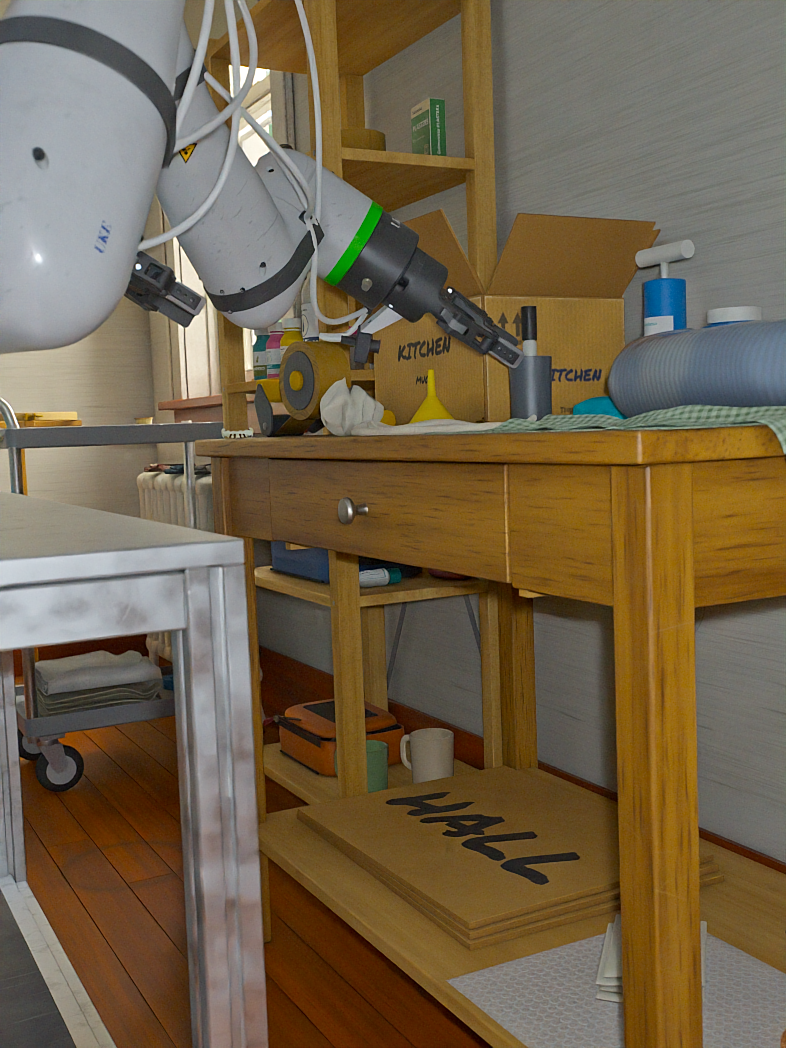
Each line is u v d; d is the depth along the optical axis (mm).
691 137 1546
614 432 822
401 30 2048
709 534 868
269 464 1485
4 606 673
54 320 681
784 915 1316
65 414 3248
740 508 881
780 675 1476
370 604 1857
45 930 1449
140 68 710
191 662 726
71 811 2333
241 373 2222
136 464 3836
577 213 1773
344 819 1616
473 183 1906
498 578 1022
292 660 2914
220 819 740
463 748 2171
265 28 2013
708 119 1516
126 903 1865
